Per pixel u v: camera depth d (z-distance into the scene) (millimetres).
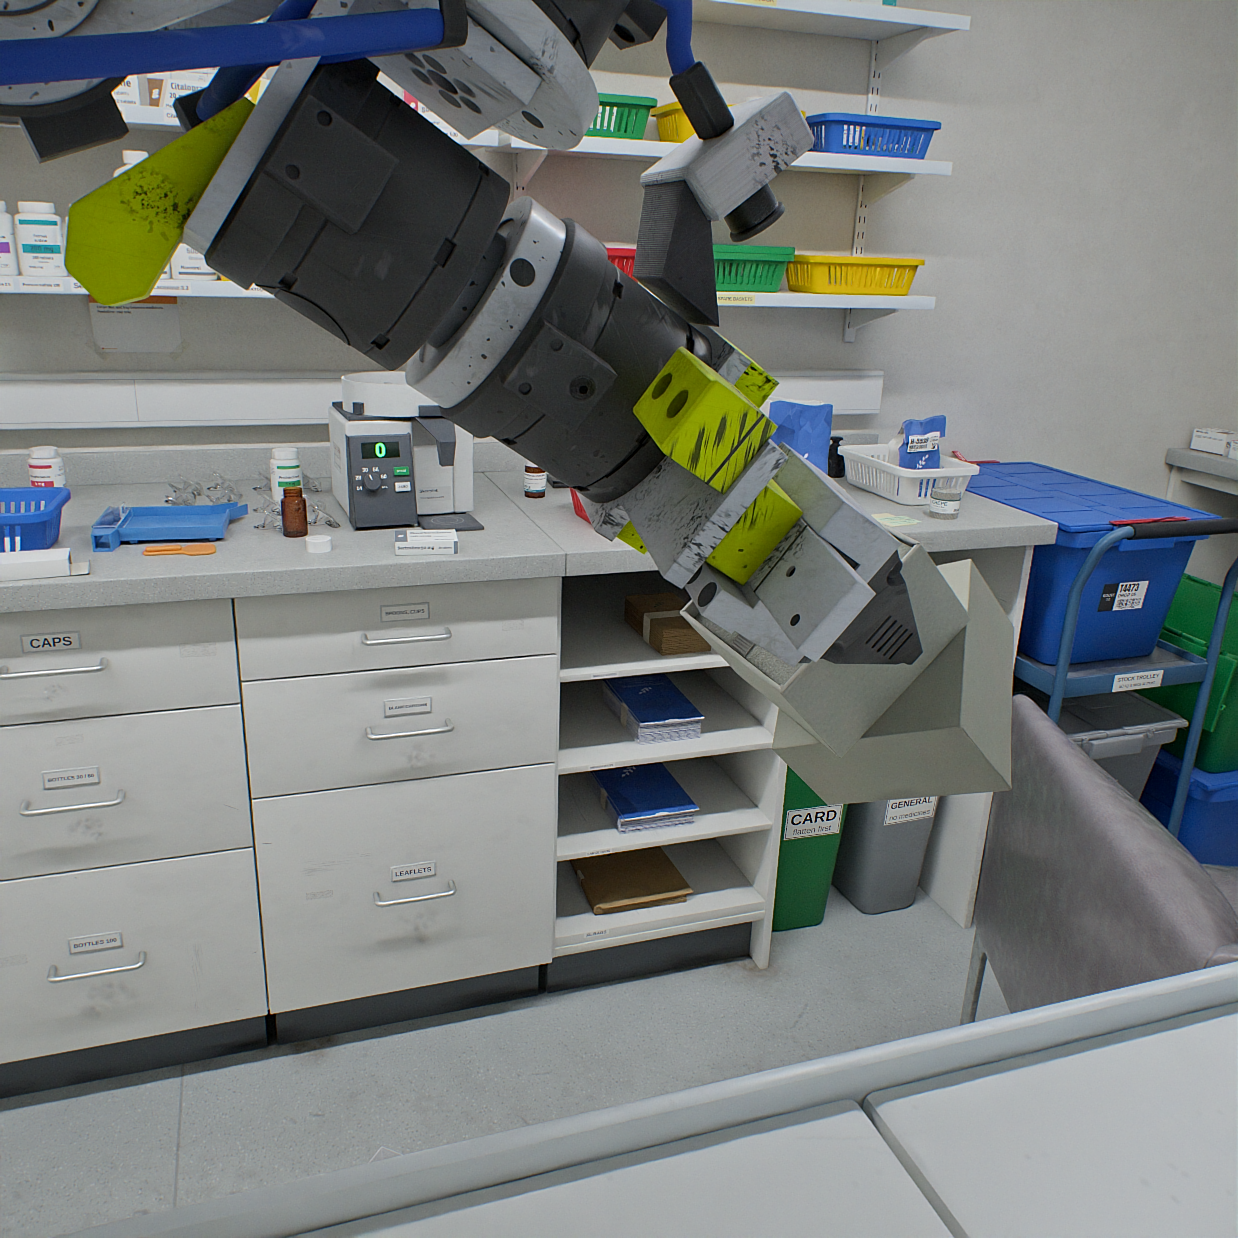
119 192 232
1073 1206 155
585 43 259
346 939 1819
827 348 2435
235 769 1660
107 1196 1611
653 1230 149
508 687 1767
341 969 1835
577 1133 159
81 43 177
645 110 1952
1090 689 2099
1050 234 2528
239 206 234
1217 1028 193
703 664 1902
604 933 2020
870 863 2311
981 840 2258
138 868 1661
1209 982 198
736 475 248
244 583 1539
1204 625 2728
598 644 1967
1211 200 2645
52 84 205
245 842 1704
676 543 257
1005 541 1958
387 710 1708
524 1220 150
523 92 248
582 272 265
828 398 2426
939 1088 176
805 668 316
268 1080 1843
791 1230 150
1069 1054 185
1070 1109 173
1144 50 2454
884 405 2530
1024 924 1568
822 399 2422
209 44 189
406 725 1730
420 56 259
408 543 1633
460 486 1854
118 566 1535
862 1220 152
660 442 243
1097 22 2395
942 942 2279
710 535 252
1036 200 2487
